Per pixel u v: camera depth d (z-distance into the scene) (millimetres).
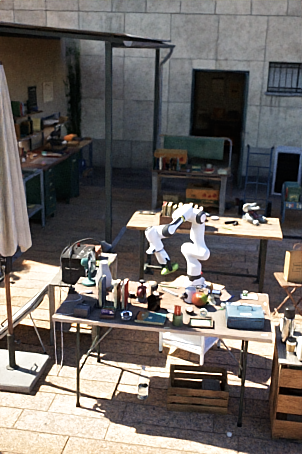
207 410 3898
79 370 3865
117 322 3648
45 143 9400
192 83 10999
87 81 11293
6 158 3656
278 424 3616
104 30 10928
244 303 3982
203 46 10737
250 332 3574
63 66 10212
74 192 9100
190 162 11558
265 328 3632
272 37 10497
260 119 11004
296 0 10237
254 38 10552
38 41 8874
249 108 10971
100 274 4092
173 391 3870
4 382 4089
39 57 8971
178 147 8651
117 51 11016
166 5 10608
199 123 14942
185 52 10823
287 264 5077
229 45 10660
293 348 3534
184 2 10543
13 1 11039
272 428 3660
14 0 11011
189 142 8598
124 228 7850
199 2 10502
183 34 10724
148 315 3706
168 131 11360
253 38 10554
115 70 11138
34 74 8810
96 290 4117
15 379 4130
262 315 3620
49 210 7941
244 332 3571
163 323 3627
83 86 11338
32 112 8234
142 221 5729
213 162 12694
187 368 4150
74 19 10951
